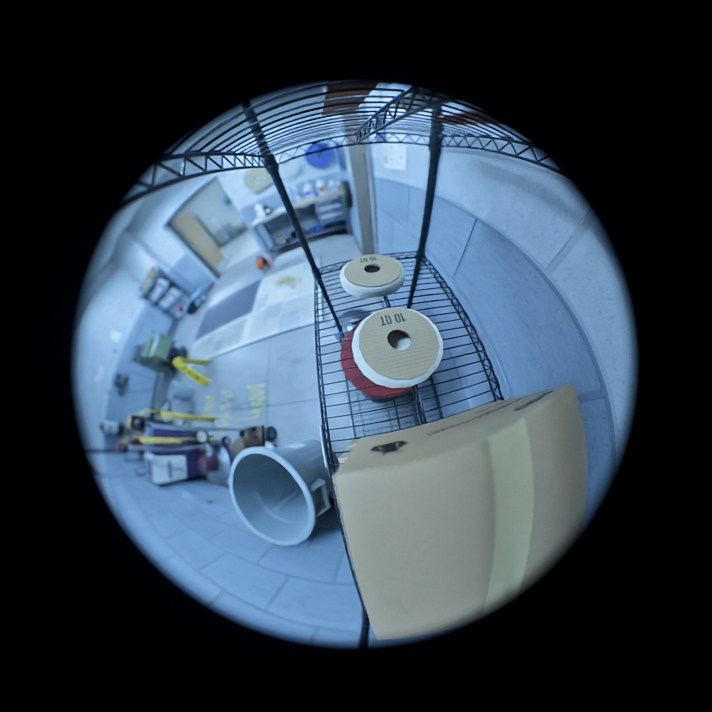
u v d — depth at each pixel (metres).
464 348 0.403
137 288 1.306
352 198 1.346
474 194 0.149
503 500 0.059
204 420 0.702
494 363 0.282
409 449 0.120
